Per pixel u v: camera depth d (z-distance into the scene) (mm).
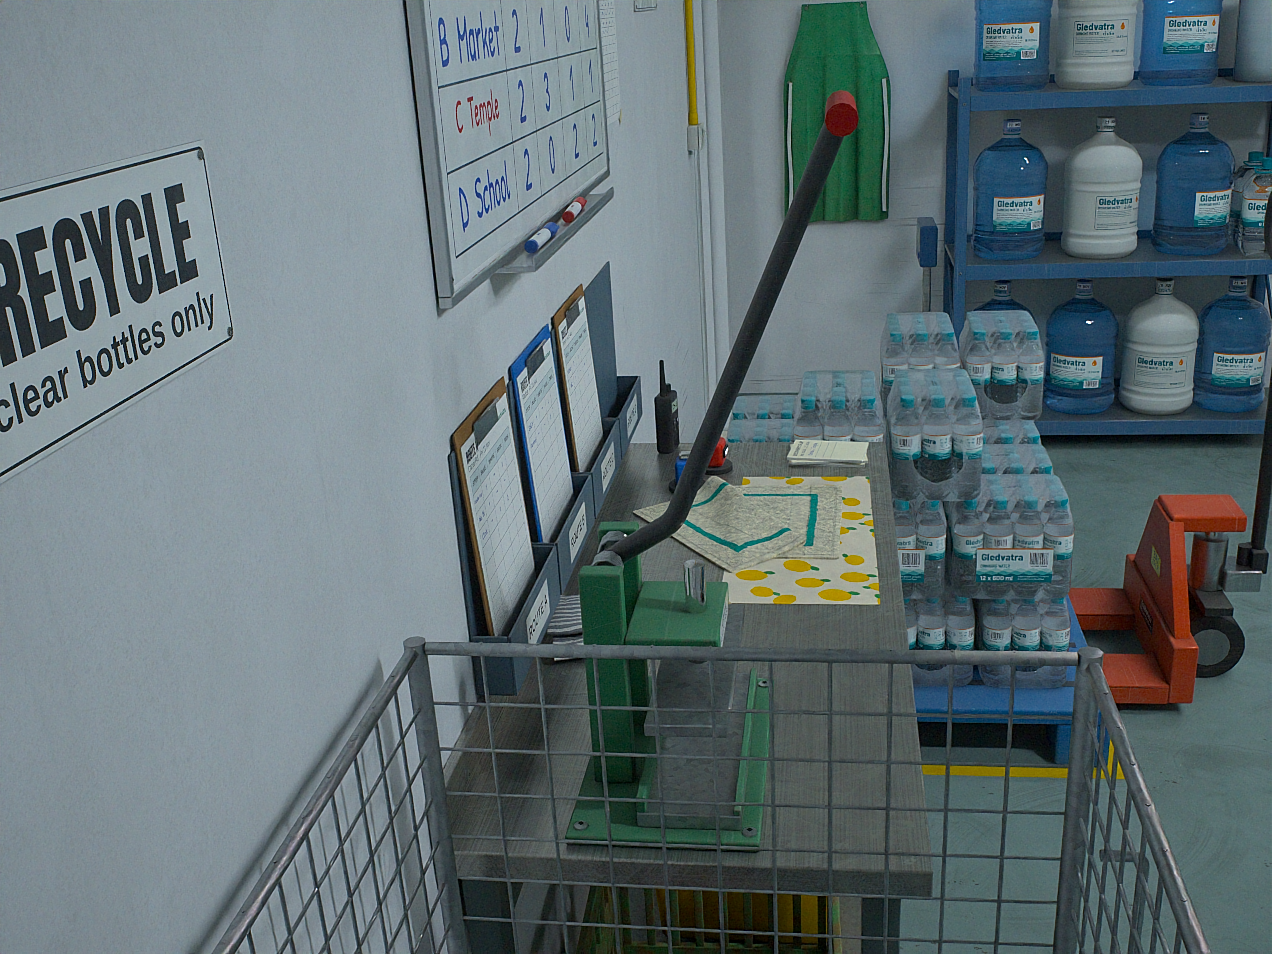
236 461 904
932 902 2477
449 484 1409
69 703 702
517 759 1492
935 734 3036
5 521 648
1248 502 4231
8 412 644
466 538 1455
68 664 702
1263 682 3160
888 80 4819
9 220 644
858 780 1413
